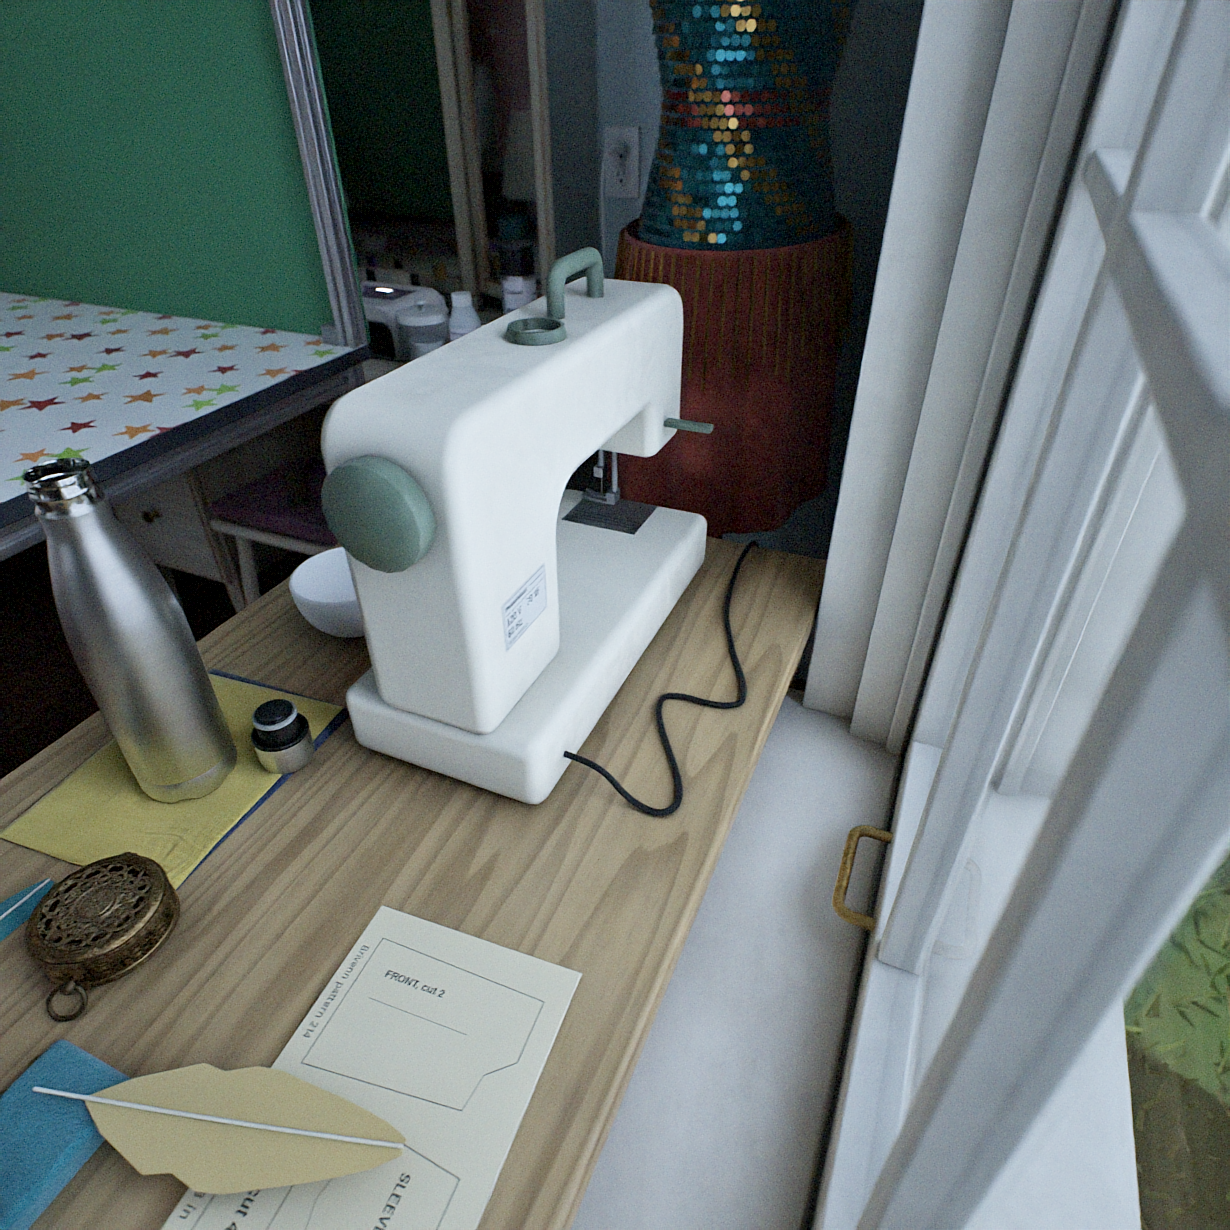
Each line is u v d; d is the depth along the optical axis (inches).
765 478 42.55
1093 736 5.96
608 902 20.44
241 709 26.51
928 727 28.38
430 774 24.13
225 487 68.05
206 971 19.00
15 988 18.69
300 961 19.18
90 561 18.83
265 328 49.22
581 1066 17.14
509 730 21.98
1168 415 6.18
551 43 54.32
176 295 50.77
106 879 19.72
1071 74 18.70
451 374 19.47
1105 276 11.61
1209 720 5.24
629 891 20.70
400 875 21.17
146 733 21.31
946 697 27.42
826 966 24.28
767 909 25.91
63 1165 15.17
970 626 25.64
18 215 52.73
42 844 22.02
